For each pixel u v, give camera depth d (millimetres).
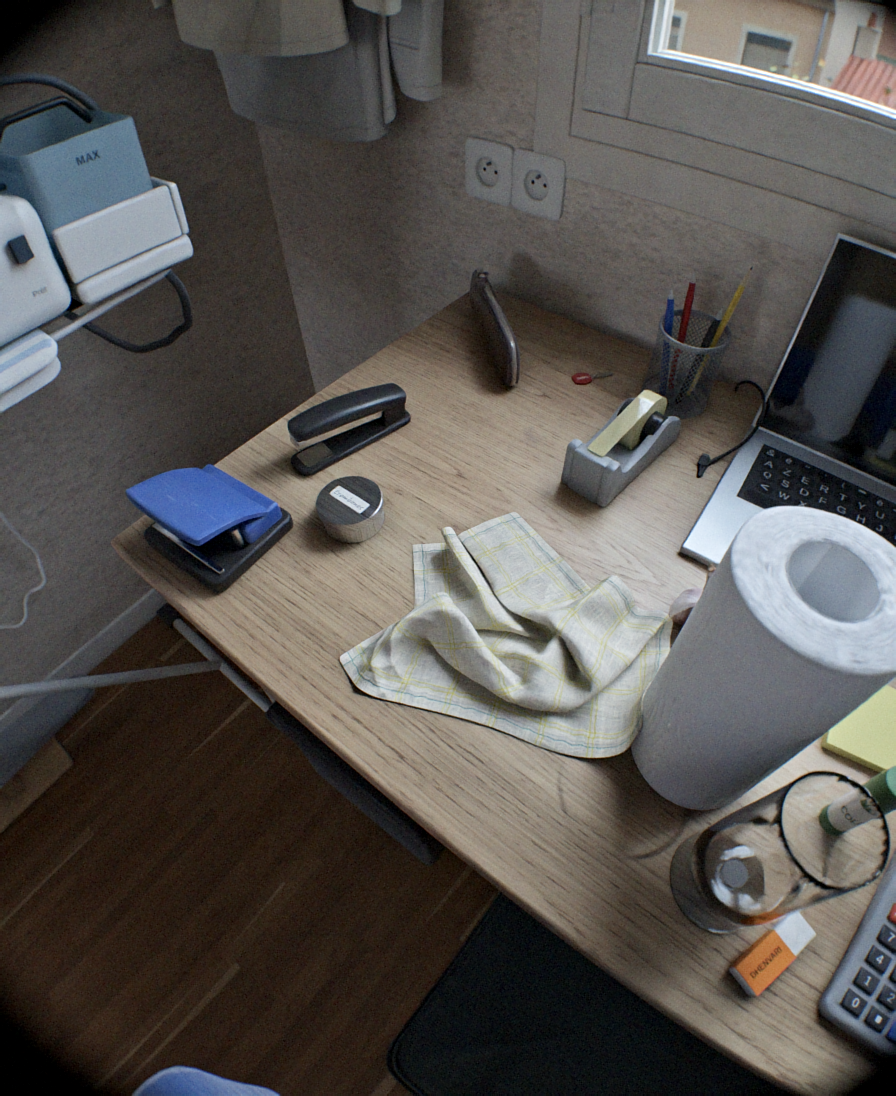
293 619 519
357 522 548
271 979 918
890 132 470
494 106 711
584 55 605
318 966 934
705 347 620
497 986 571
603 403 709
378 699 473
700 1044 525
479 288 755
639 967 354
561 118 667
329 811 1101
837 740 438
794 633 253
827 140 510
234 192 1027
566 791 428
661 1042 528
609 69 590
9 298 490
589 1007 552
